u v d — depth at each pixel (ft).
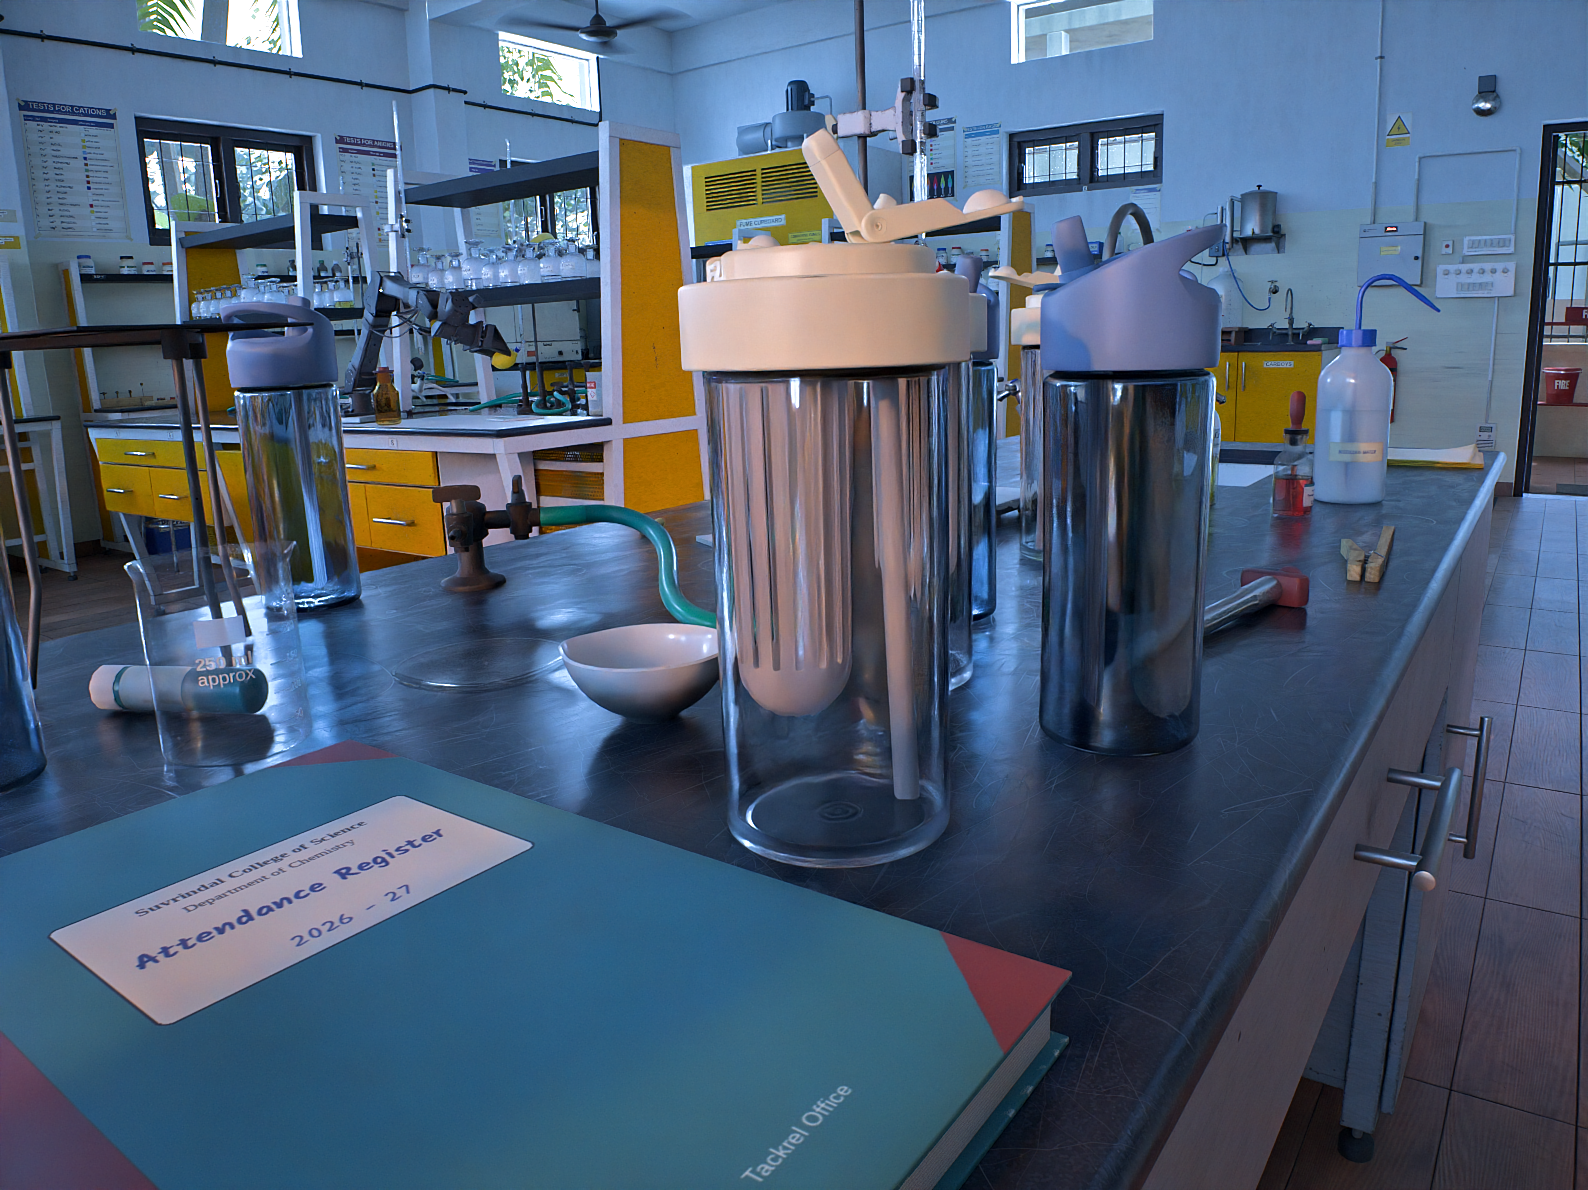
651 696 1.681
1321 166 21.186
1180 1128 1.066
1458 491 3.921
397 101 23.286
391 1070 0.811
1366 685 1.831
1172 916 1.130
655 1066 0.811
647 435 10.081
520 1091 0.785
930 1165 0.756
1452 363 20.547
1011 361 16.220
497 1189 0.690
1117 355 1.424
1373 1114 4.113
